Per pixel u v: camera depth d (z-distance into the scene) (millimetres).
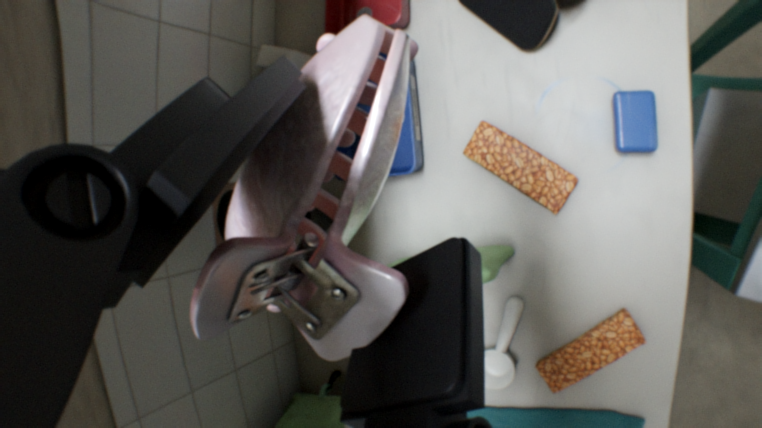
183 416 381
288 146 68
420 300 78
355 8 440
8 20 245
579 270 354
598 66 318
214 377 429
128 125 332
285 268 72
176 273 390
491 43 369
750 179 611
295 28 497
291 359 560
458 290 72
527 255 381
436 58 402
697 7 830
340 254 71
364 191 73
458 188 410
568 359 354
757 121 595
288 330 556
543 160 347
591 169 337
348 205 70
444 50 396
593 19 311
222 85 441
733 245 302
